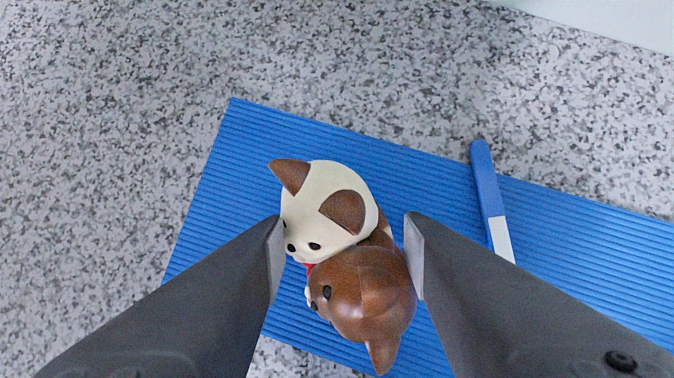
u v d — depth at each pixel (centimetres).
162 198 22.3
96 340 6.2
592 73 21.5
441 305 9.4
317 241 13.7
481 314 6.9
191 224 21.5
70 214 22.7
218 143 22.2
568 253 19.5
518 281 7.8
